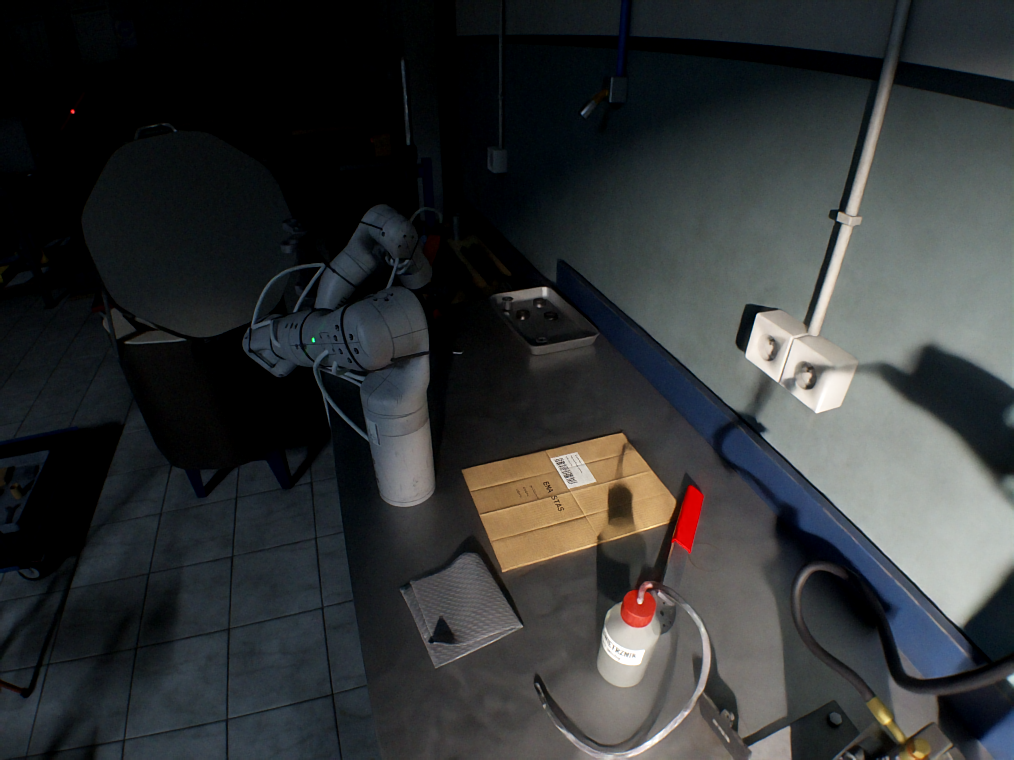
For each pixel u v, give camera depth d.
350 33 4.449
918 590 0.606
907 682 0.297
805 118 0.646
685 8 0.803
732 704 0.566
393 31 3.275
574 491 0.842
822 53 0.594
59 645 1.472
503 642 0.637
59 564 1.728
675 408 1.023
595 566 0.730
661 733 0.544
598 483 0.856
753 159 0.751
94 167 5.587
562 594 0.694
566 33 1.192
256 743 1.297
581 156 1.256
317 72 5.904
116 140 5.018
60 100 5.076
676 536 0.735
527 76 1.454
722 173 0.821
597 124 1.154
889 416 0.619
